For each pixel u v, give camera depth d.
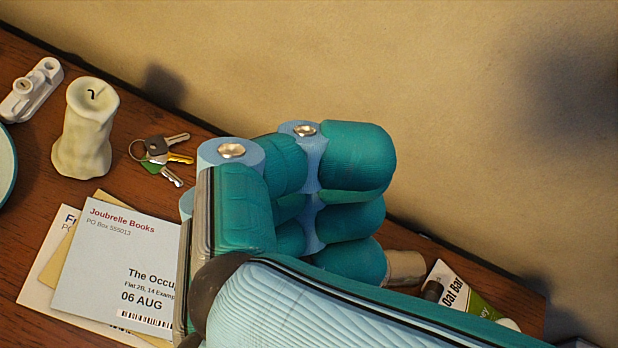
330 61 0.560
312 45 0.550
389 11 0.494
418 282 0.644
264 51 0.573
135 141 0.621
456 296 0.683
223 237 0.095
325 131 0.133
